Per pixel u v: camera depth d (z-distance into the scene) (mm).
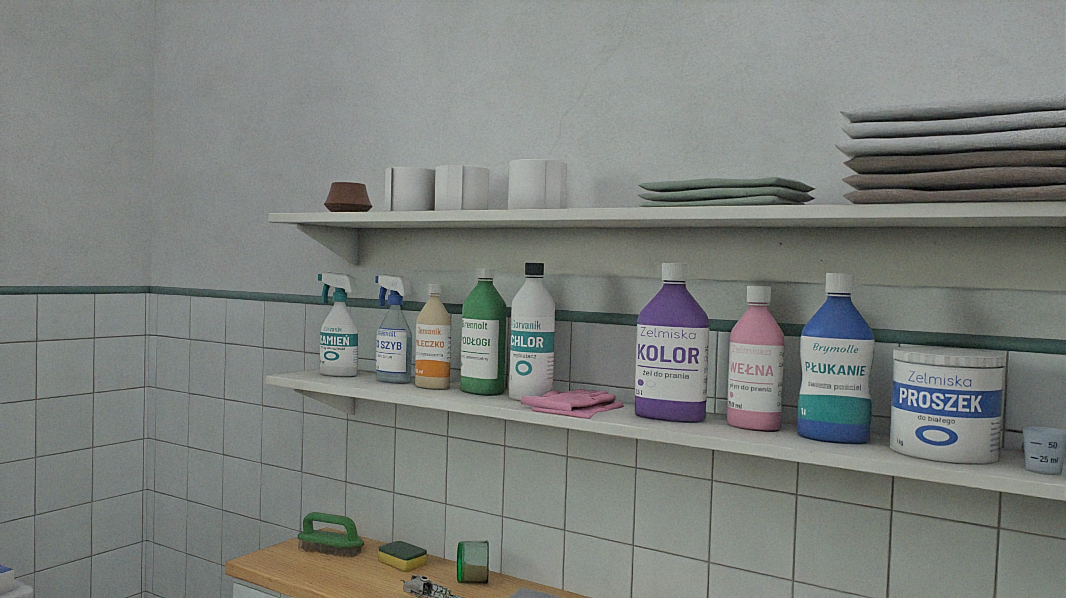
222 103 2220
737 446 1248
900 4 1330
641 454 1572
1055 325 1223
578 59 1643
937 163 1091
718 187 1300
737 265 1468
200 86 2268
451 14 1809
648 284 1569
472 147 1783
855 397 1241
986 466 1122
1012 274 1244
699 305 1403
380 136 1922
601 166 1619
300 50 2059
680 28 1529
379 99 1923
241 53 2177
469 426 1786
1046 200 1038
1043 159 1028
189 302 2292
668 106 1543
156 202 2379
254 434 2155
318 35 2025
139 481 2385
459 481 1802
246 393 2170
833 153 1387
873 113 1116
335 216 1687
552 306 1553
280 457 2104
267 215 2131
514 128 1725
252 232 2162
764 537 1449
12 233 2066
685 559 1527
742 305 1473
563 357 1660
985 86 1268
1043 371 1225
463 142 1796
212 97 2241
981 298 1274
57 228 2161
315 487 2038
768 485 1444
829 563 1391
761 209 1224
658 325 1393
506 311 1639
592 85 1627
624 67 1590
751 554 1462
